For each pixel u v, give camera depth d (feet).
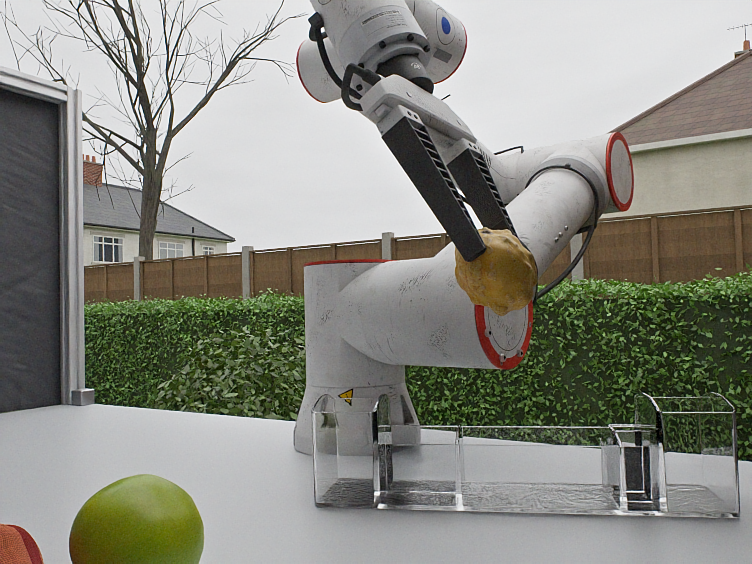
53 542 1.450
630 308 13.524
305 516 1.582
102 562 1.036
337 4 1.877
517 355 2.069
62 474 2.073
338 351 2.256
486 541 1.380
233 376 9.871
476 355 1.953
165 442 2.542
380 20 1.803
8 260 3.550
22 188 3.628
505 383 15.103
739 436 12.654
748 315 12.620
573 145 3.019
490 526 1.472
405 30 1.797
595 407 14.055
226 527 1.517
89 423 3.044
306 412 2.311
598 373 14.038
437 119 1.777
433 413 16.032
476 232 1.539
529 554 1.301
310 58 2.421
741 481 1.775
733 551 1.287
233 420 3.013
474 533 1.430
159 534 1.063
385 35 1.783
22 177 3.631
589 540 1.368
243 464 2.139
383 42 1.785
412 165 1.600
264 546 1.388
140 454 2.337
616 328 13.868
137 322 21.687
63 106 3.803
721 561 1.240
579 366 14.247
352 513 1.594
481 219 1.818
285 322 18.471
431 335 2.007
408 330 2.056
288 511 1.625
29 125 3.676
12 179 3.587
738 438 12.662
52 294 3.738
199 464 2.156
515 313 2.076
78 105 3.822
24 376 3.589
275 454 2.274
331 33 1.924
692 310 13.125
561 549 1.323
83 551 1.053
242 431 2.729
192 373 10.263
